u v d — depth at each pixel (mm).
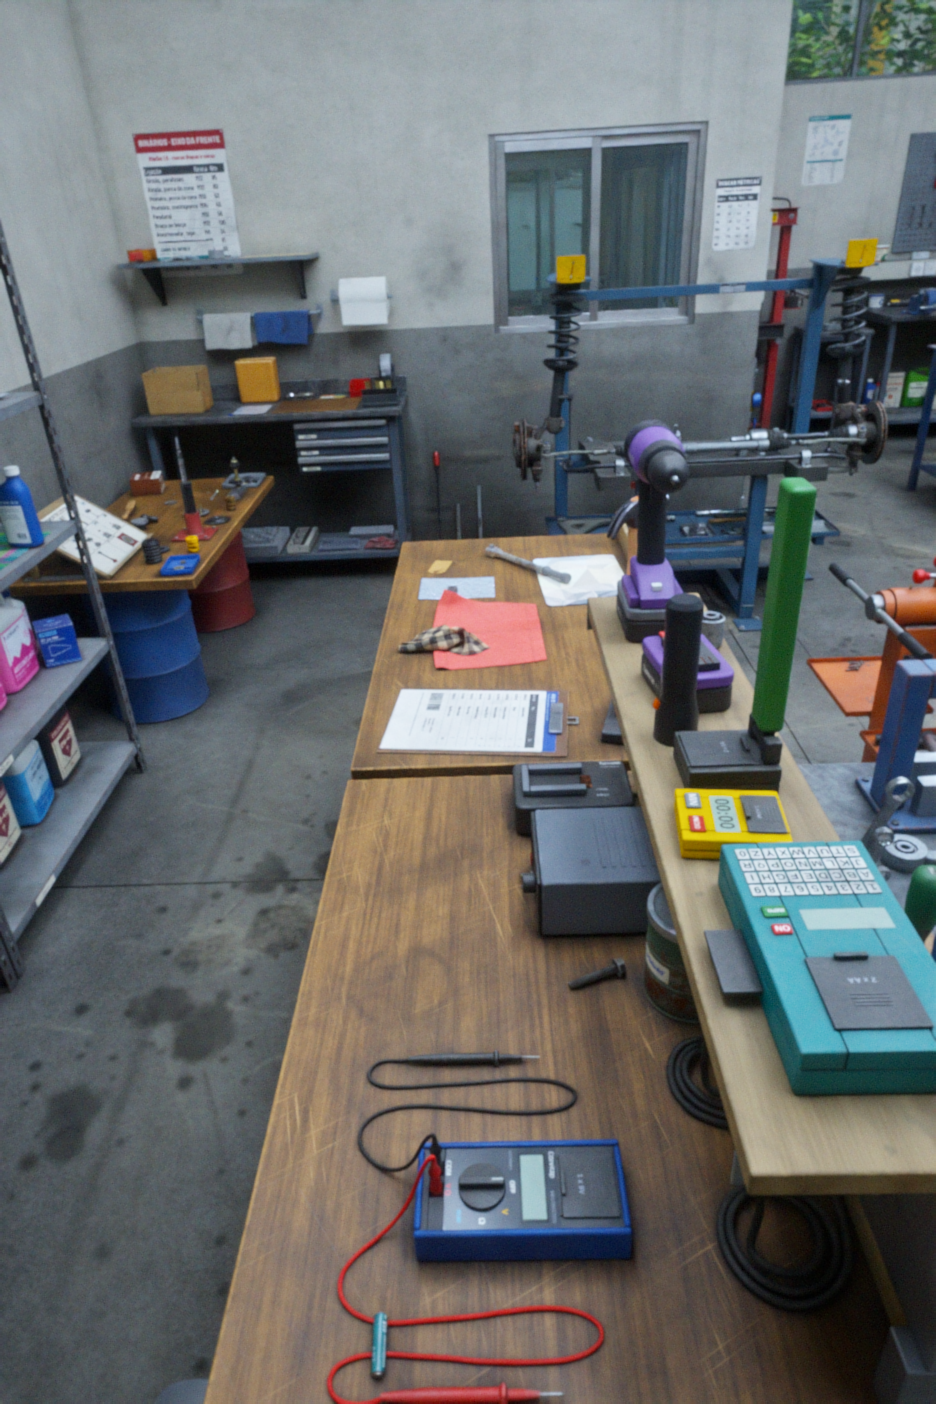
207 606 4159
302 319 4354
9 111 3339
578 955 1066
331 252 4294
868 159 6400
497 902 1155
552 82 3958
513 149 4100
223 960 2329
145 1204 1758
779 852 690
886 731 1239
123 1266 1655
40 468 3459
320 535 4890
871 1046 532
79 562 3096
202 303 4411
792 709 3322
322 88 3980
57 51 3744
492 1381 684
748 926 634
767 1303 723
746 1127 533
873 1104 542
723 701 958
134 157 4118
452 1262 762
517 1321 720
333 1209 808
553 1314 723
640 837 1116
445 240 4263
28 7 3516
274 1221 801
